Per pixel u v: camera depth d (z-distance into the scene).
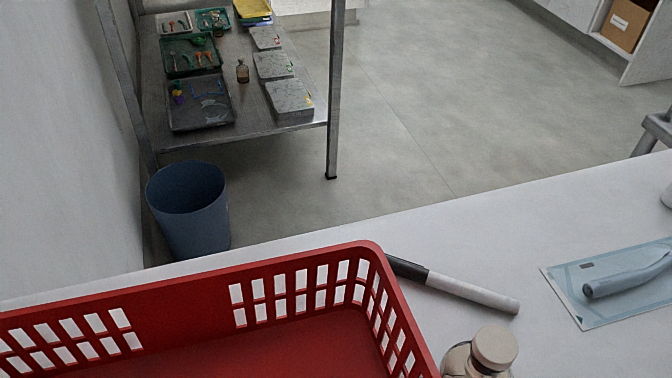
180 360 0.357
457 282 0.406
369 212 1.696
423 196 1.767
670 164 0.562
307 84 1.830
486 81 2.413
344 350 0.369
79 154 0.885
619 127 2.160
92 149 0.998
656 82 2.501
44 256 0.609
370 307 0.401
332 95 1.542
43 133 0.701
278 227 1.628
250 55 1.988
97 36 1.303
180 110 1.667
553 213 0.492
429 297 0.411
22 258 0.539
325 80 2.356
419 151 1.965
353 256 0.349
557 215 0.490
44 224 0.633
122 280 0.411
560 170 1.910
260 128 1.610
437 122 2.124
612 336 0.387
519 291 0.418
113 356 0.345
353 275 0.364
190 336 0.356
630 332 0.390
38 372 0.333
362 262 0.436
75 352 0.330
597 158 1.979
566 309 0.405
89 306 0.303
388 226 0.470
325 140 1.996
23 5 0.709
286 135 2.012
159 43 2.000
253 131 1.596
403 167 1.886
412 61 2.537
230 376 0.350
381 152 1.950
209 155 1.897
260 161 1.881
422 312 0.399
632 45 2.389
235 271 0.322
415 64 2.513
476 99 2.281
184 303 0.328
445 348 0.375
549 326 0.392
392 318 0.394
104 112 1.205
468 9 3.108
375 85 2.338
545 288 0.421
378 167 1.880
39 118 0.695
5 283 0.483
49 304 0.296
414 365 0.296
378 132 2.051
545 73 2.507
